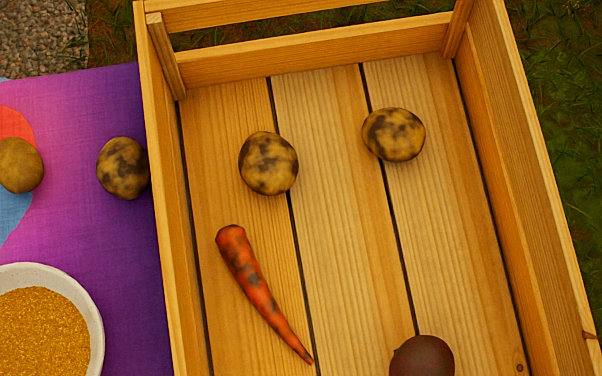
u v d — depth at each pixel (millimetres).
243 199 765
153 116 629
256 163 733
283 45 753
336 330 724
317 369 722
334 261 745
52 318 705
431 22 760
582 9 1699
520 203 675
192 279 704
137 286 746
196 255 757
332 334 723
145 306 741
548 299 640
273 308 715
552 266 619
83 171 784
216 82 798
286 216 759
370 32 757
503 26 651
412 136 744
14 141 757
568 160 1614
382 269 742
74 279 749
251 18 696
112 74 816
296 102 797
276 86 802
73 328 703
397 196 764
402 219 757
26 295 713
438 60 810
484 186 778
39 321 705
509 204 707
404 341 720
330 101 797
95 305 688
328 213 760
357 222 757
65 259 755
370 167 774
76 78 816
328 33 757
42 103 805
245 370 714
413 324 735
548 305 643
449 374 665
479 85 741
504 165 713
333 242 751
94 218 769
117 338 732
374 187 767
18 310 708
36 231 765
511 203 702
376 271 741
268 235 753
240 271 721
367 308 730
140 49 648
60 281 697
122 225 766
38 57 1699
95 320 681
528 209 657
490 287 735
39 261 755
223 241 729
